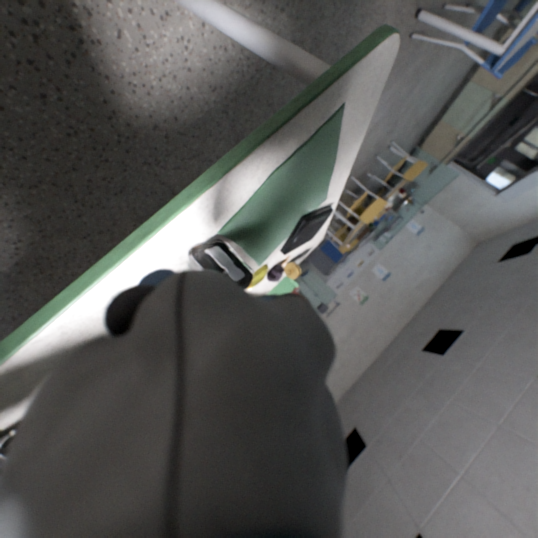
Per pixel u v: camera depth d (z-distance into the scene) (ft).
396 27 4.145
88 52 1.631
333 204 2.260
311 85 0.847
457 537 5.122
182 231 0.826
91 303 0.751
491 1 3.651
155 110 2.223
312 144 1.043
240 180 0.859
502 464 5.516
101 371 0.169
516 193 13.191
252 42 1.288
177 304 0.175
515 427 5.908
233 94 2.716
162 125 2.374
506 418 6.262
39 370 0.804
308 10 2.639
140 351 0.172
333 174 1.598
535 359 6.894
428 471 6.802
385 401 11.160
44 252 2.433
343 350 16.143
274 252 1.947
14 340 0.675
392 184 17.635
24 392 0.832
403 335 15.282
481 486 5.504
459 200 16.216
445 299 14.557
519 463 5.278
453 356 9.841
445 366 9.747
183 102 2.361
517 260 11.658
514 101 20.629
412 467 7.309
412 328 15.039
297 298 0.259
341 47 3.478
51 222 2.268
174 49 1.983
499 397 6.855
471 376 8.288
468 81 11.394
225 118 2.877
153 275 0.318
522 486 4.935
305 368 0.168
